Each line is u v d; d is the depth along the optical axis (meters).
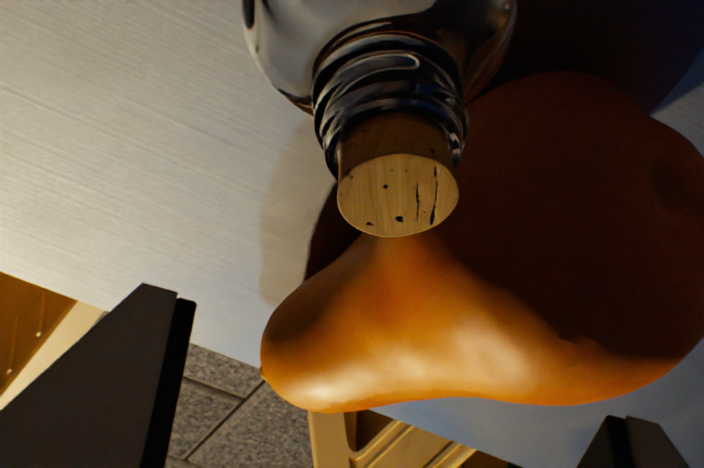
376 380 0.298
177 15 0.276
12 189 0.309
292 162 0.307
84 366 0.116
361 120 0.175
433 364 0.276
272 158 0.306
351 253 0.299
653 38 0.286
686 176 0.266
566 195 0.247
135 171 0.306
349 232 0.324
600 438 0.135
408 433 0.779
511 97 0.264
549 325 0.249
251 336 0.350
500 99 0.265
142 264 0.328
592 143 0.253
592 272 0.246
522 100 0.262
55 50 0.281
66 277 0.331
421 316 0.268
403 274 0.269
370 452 0.809
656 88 0.296
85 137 0.299
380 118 0.173
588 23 0.282
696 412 0.382
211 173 0.308
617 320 0.249
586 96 0.263
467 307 0.255
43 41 0.279
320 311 0.304
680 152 0.268
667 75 0.293
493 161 0.254
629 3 0.279
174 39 0.280
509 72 0.291
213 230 0.321
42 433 0.107
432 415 0.378
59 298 0.582
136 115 0.295
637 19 0.282
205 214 0.317
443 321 0.262
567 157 0.250
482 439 0.387
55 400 0.111
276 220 0.320
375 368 0.294
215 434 1.270
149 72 0.286
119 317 0.123
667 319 0.254
